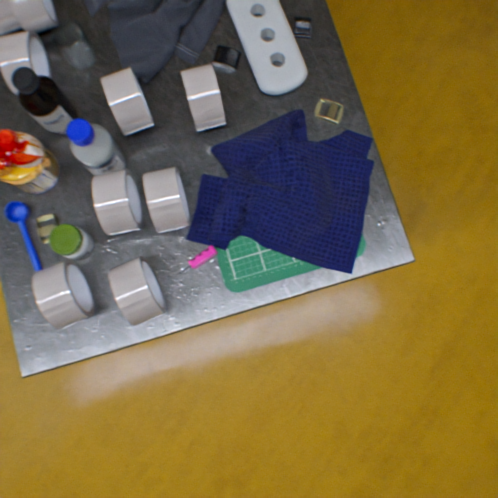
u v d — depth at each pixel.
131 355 1.587
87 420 1.558
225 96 0.784
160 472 1.535
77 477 1.533
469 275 1.624
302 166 0.706
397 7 1.764
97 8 0.805
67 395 1.569
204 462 1.540
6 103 0.783
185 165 0.768
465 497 1.522
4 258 0.747
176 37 0.781
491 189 1.666
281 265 0.742
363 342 1.593
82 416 1.560
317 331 1.598
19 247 0.749
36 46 0.760
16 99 0.784
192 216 0.756
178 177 0.730
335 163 0.752
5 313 1.607
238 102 0.783
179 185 0.742
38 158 0.675
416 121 1.701
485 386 1.572
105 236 0.752
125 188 0.666
